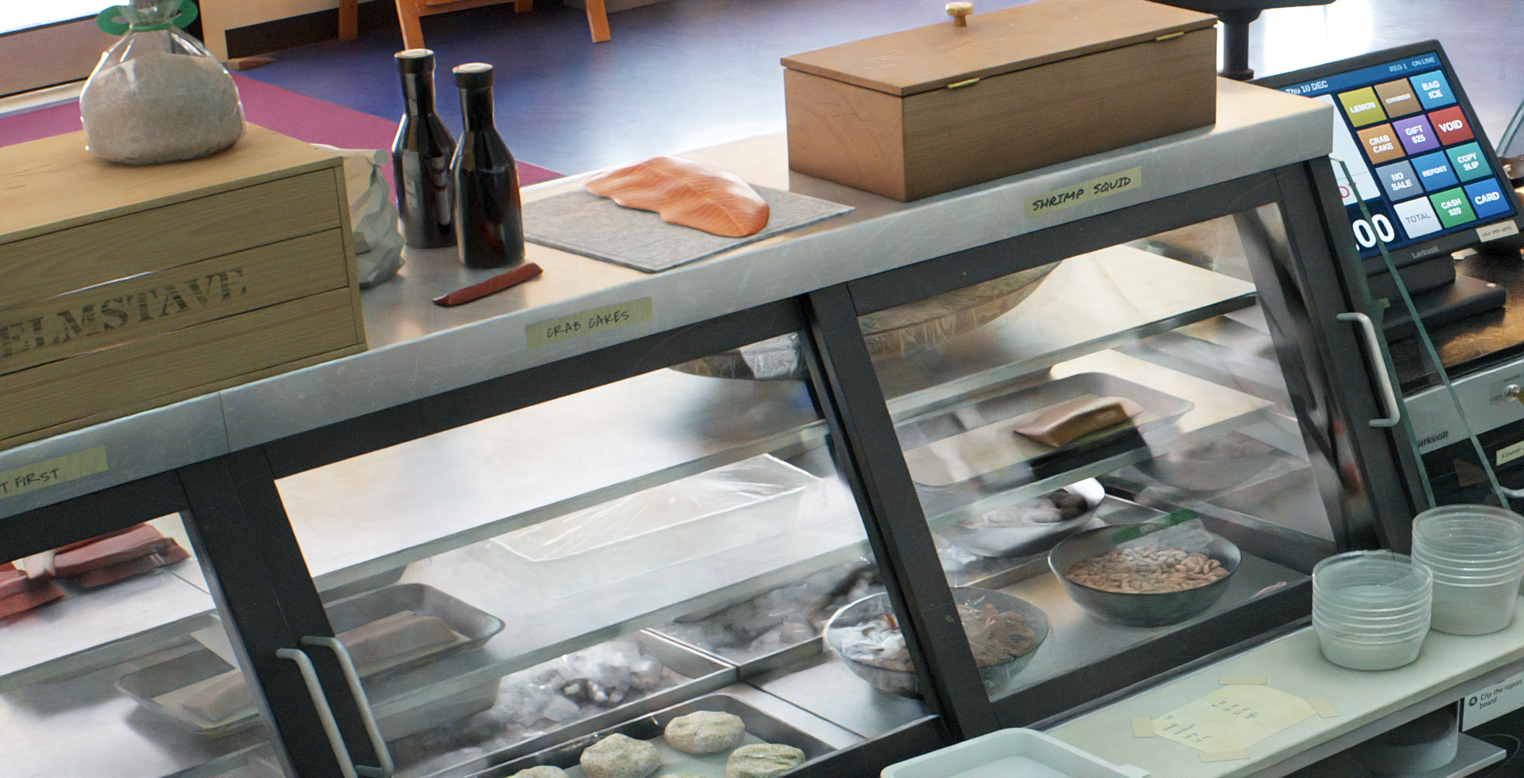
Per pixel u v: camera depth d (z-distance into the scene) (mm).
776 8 8267
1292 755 3022
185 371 2401
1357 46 7977
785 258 2809
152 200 2316
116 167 2394
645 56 7784
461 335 2582
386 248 2658
